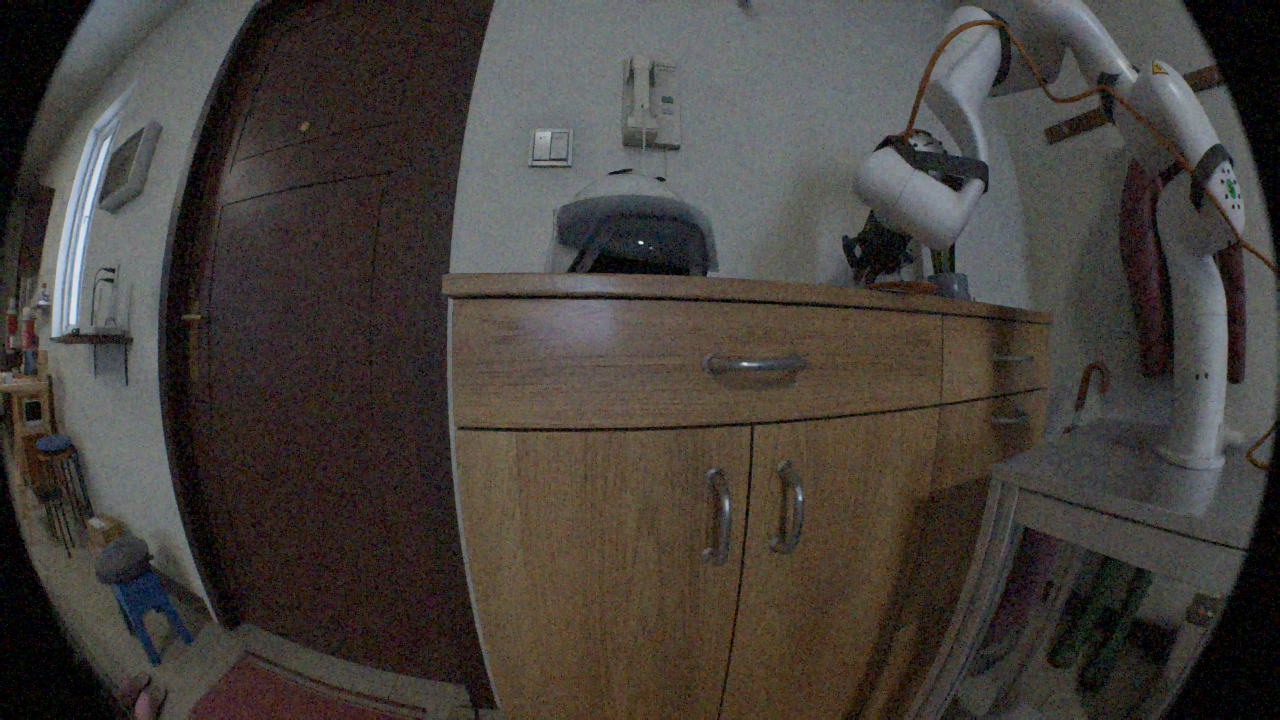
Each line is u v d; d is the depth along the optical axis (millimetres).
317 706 464
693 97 747
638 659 383
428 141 733
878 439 426
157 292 529
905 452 434
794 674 417
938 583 457
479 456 361
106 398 449
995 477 279
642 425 384
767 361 356
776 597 408
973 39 238
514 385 366
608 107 721
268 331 674
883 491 429
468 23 663
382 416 727
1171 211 105
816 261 786
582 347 375
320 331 700
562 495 372
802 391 409
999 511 269
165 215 526
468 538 358
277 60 641
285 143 668
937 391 443
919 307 425
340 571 696
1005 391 473
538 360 369
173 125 502
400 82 717
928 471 442
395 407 728
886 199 356
